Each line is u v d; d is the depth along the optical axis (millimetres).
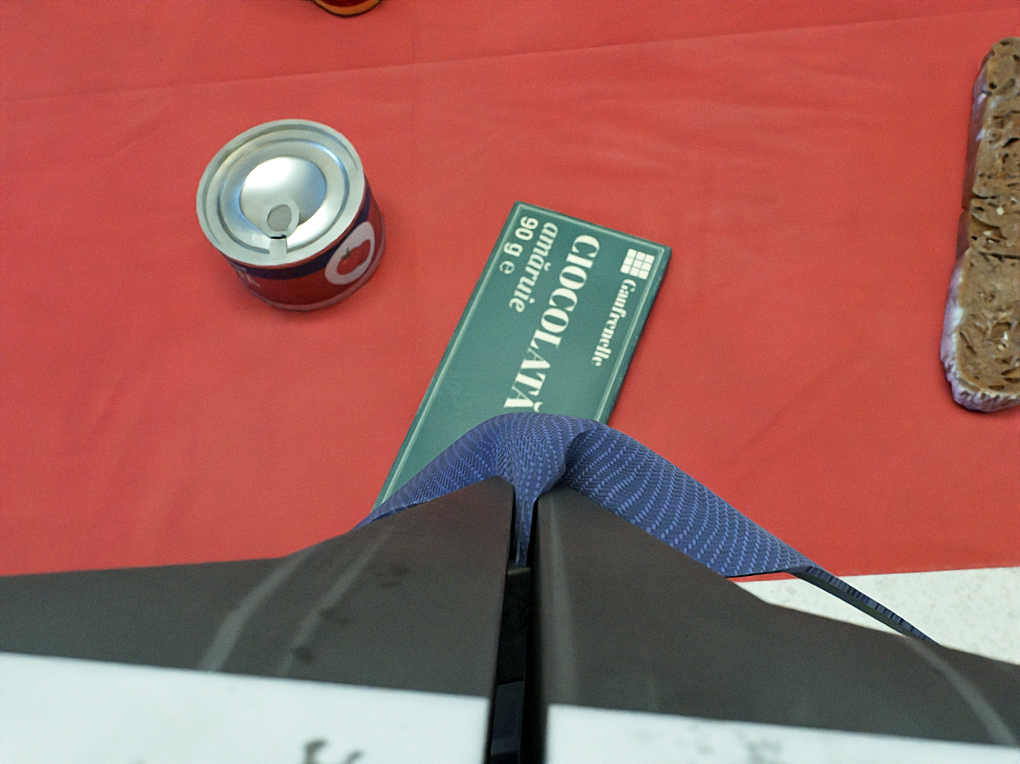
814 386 346
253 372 368
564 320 353
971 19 407
